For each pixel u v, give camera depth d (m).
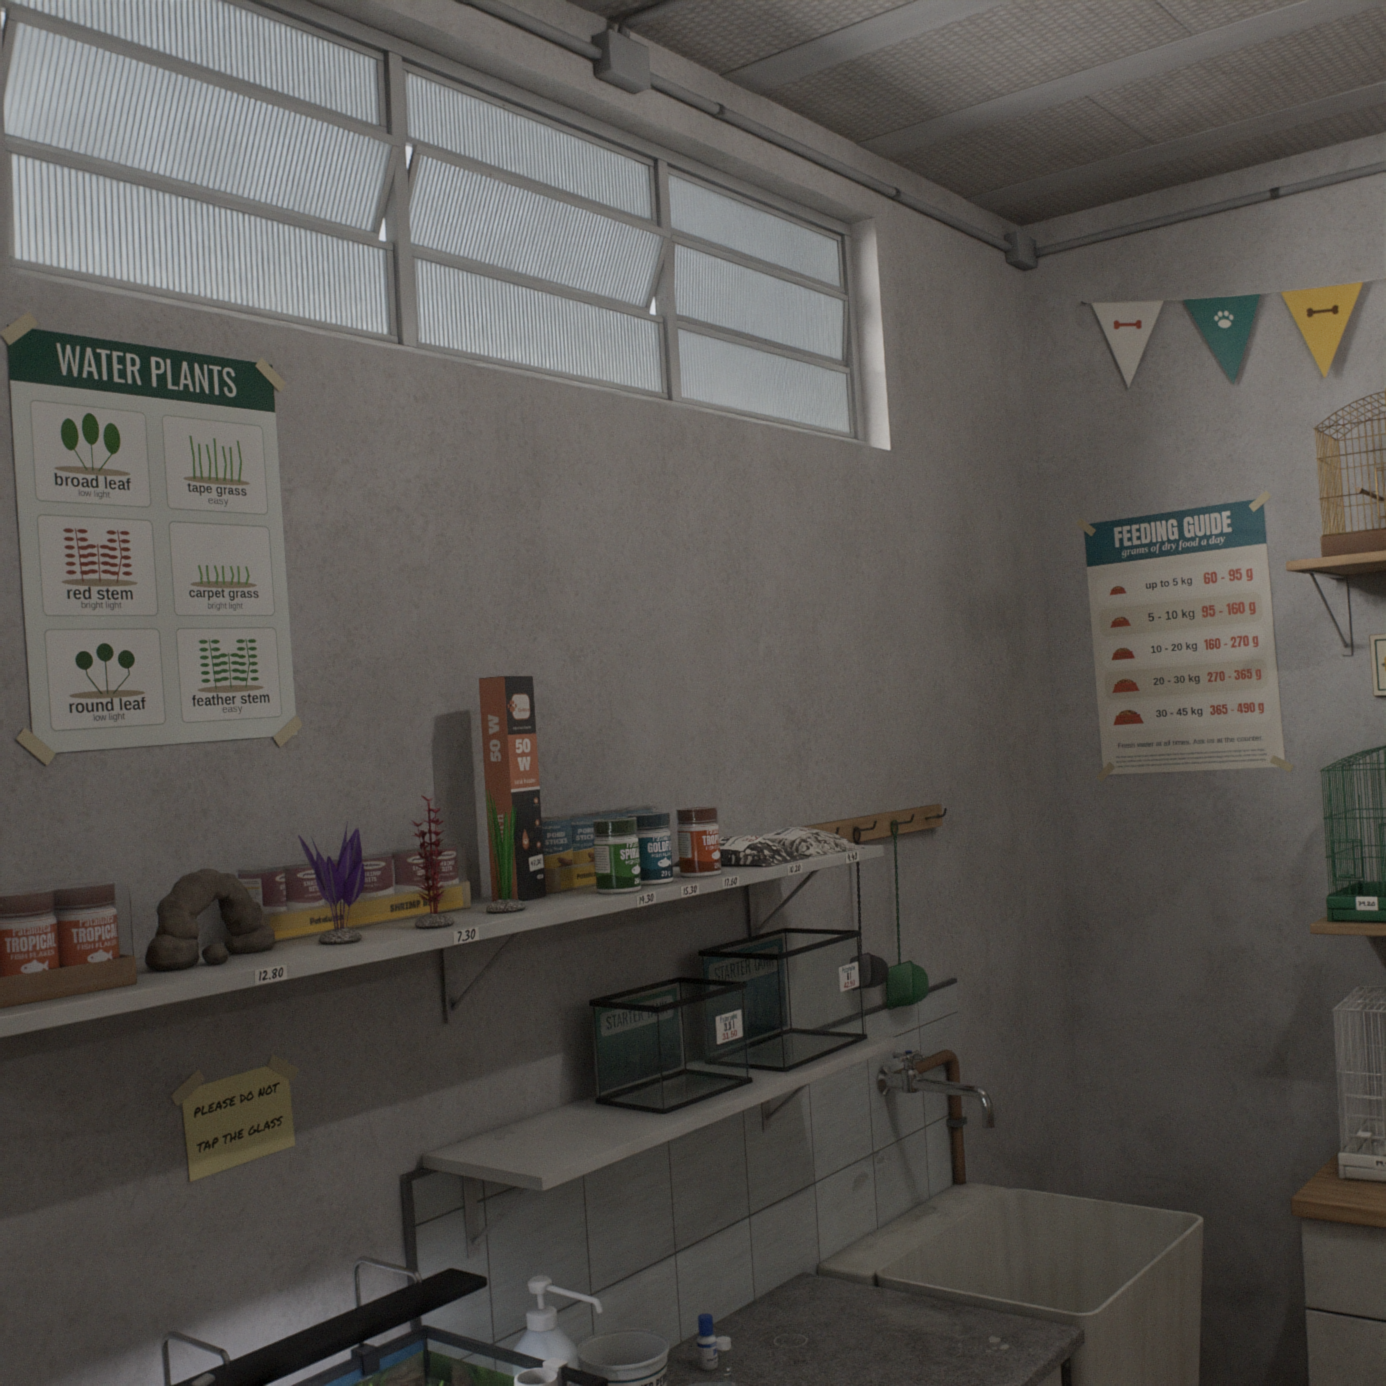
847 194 2.981
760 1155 2.550
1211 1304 3.383
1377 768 2.901
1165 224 3.381
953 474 3.260
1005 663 3.403
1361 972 3.171
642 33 2.475
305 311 1.990
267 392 1.849
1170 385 3.397
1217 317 3.310
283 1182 1.800
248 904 1.633
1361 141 3.126
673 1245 2.355
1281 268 3.237
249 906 1.635
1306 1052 3.245
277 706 1.835
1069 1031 3.559
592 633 2.302
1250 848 3.312
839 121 2.900
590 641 2.298
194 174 1.888
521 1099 2.123
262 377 1.845
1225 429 3.323
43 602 1.602
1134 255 3.440
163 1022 1.687
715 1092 2.180
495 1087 2.085
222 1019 1.748
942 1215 2.867
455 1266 1.997
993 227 3.496
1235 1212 3.347
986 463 3.389
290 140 1.972
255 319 1.910
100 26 1.769
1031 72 2.718
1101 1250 2.879
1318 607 3.210
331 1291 1.844
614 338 2.491
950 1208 2.904
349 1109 1.885
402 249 2.115
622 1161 2.273
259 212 1.934
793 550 2.750
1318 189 3.184
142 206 1.803
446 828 2.044
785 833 2.463
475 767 2.093
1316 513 3.207
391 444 2.006
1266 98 2.890
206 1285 1.707
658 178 2.594
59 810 1.605
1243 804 3.319
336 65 2.054
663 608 2.442
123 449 1.688
